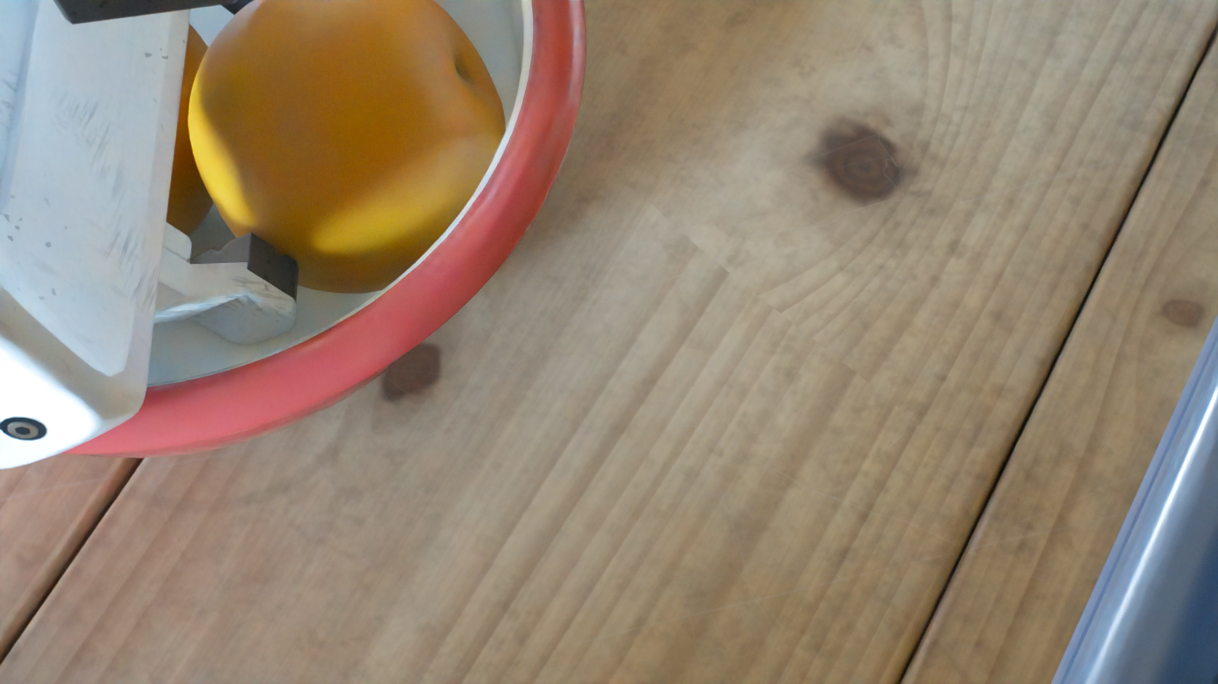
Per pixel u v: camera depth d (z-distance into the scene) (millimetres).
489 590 489
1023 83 556
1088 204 539
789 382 515
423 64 457
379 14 458
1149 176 544
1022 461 505
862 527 497
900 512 499
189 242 434
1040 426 510
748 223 536
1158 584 113
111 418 392
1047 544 495
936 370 517
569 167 543
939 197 540
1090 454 506
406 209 457
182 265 430
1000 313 524
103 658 481
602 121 550
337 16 456
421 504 499
